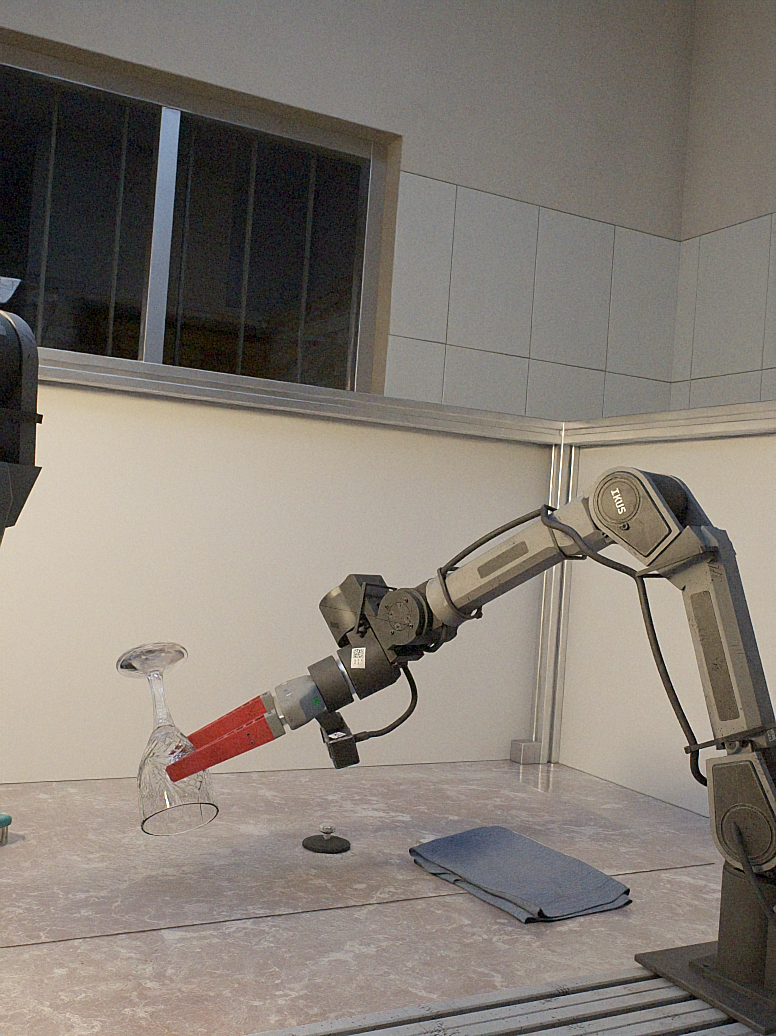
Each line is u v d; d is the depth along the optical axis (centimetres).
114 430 149.6
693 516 92.6
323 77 242.8
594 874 114.7
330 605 113.0
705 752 153.4
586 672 178.5
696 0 295.0
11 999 80.4
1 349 51.2
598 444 179.0
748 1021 75.5
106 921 96.9
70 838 121.0
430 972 90.9
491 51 263.9
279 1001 83.3
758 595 146.7
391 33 250.8
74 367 143.8
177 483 154.1
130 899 103.0
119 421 149.9
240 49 233.4
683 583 87.0
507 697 182.8
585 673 178.7
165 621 153.6
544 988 79.8
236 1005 82.1
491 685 181.1
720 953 83.3
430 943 97.5
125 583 150.8
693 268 288.5
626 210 284.9
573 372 277.7
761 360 264.4
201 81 230.2
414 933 99.6
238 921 99.5
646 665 165.6
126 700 151.1
